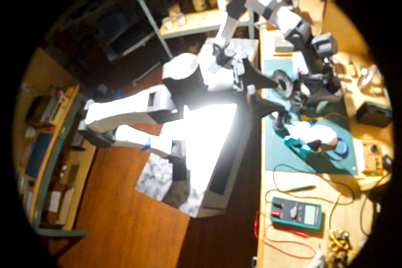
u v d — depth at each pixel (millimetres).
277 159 690
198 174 717
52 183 1736
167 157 636
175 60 292
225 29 684
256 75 347
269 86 376
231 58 926
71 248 1751
